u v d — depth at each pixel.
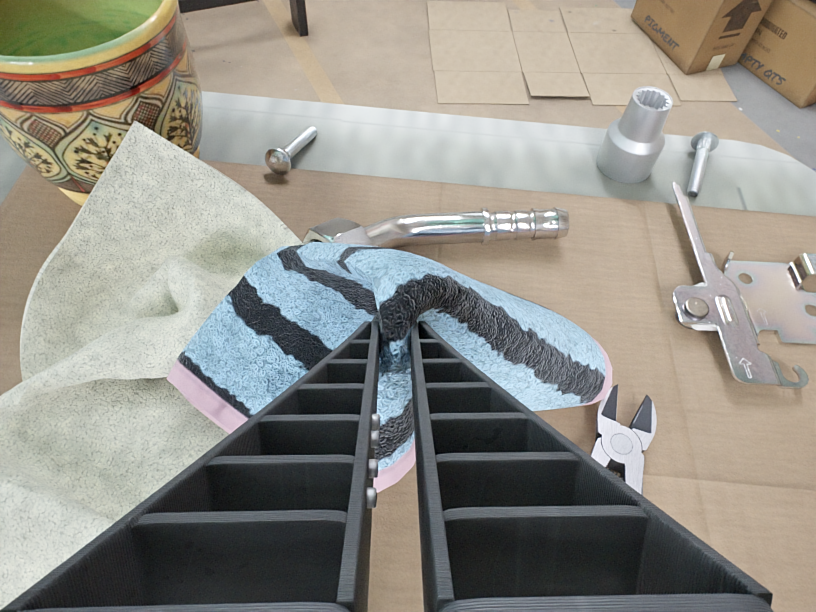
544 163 0.332
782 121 1.836
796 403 0.250
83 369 0.209
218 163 0.312
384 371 0.153
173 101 0.255
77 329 0.244
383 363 0.156
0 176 0.304
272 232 0.260
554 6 2.146
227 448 0.093
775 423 0.244
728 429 0.241
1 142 0.318
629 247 0.294
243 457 0.090
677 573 0.073
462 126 0.346
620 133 0.312
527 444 0.105
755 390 0.252
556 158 0.334
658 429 0.239
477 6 2.093
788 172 0.338
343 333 0.226
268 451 0.104
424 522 0.086
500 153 0.334
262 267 0.211
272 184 0.305
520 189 0.319
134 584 0.076
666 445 0.236
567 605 0.060
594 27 2.074
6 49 0.268
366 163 0.324
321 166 0.321
